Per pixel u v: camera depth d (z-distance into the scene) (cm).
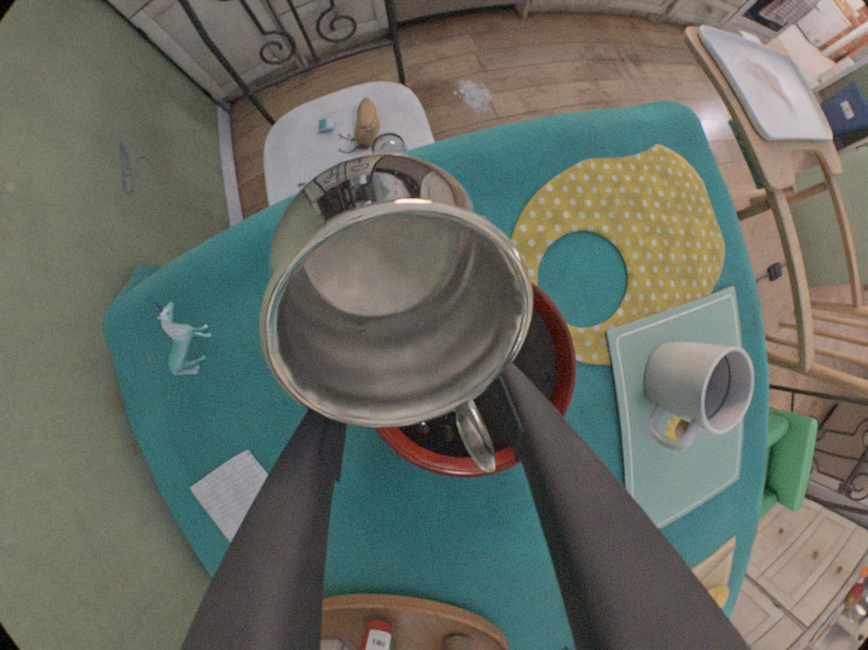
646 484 30.3
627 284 30.1
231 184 99.8
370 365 11.4
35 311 23.0
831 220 63.1
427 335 12.7
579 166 29.5
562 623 31.5
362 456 30.9
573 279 30.3
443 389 9.6
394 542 31.2
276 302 5.8
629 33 101.2
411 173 7.2
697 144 28.8
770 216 44.3
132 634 16.4
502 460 25.1
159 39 48.8
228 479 30.4
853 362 21.6
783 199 27.3
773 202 28.2
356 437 30.8
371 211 5.2
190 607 31.0
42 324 24.3
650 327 29.6
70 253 31.7
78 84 25.9
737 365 22.0
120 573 22.3
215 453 31.1
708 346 22.6
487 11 101.8
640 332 29.7
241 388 30.8
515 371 9.6
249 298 30.5
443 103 103.5
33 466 16.1
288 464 7.0
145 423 30.4
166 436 31.1
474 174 29.1
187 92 73.5
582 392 30.6
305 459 7.2
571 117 29.1
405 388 9.9
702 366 21.3
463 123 103.7
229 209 96.5
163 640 20.8
